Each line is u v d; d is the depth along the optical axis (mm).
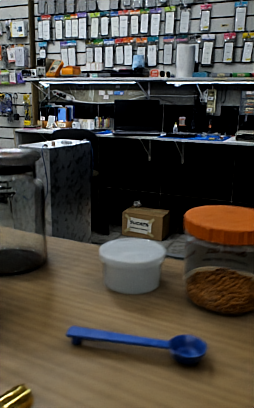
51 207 2474
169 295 493
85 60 3472
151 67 3247
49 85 3692
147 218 3311
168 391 332
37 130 3358
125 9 3234
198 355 356
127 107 3228
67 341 398
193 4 3024
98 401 320
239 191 3191
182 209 3425
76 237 2766
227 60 2972
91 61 3423
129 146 3496
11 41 3664
